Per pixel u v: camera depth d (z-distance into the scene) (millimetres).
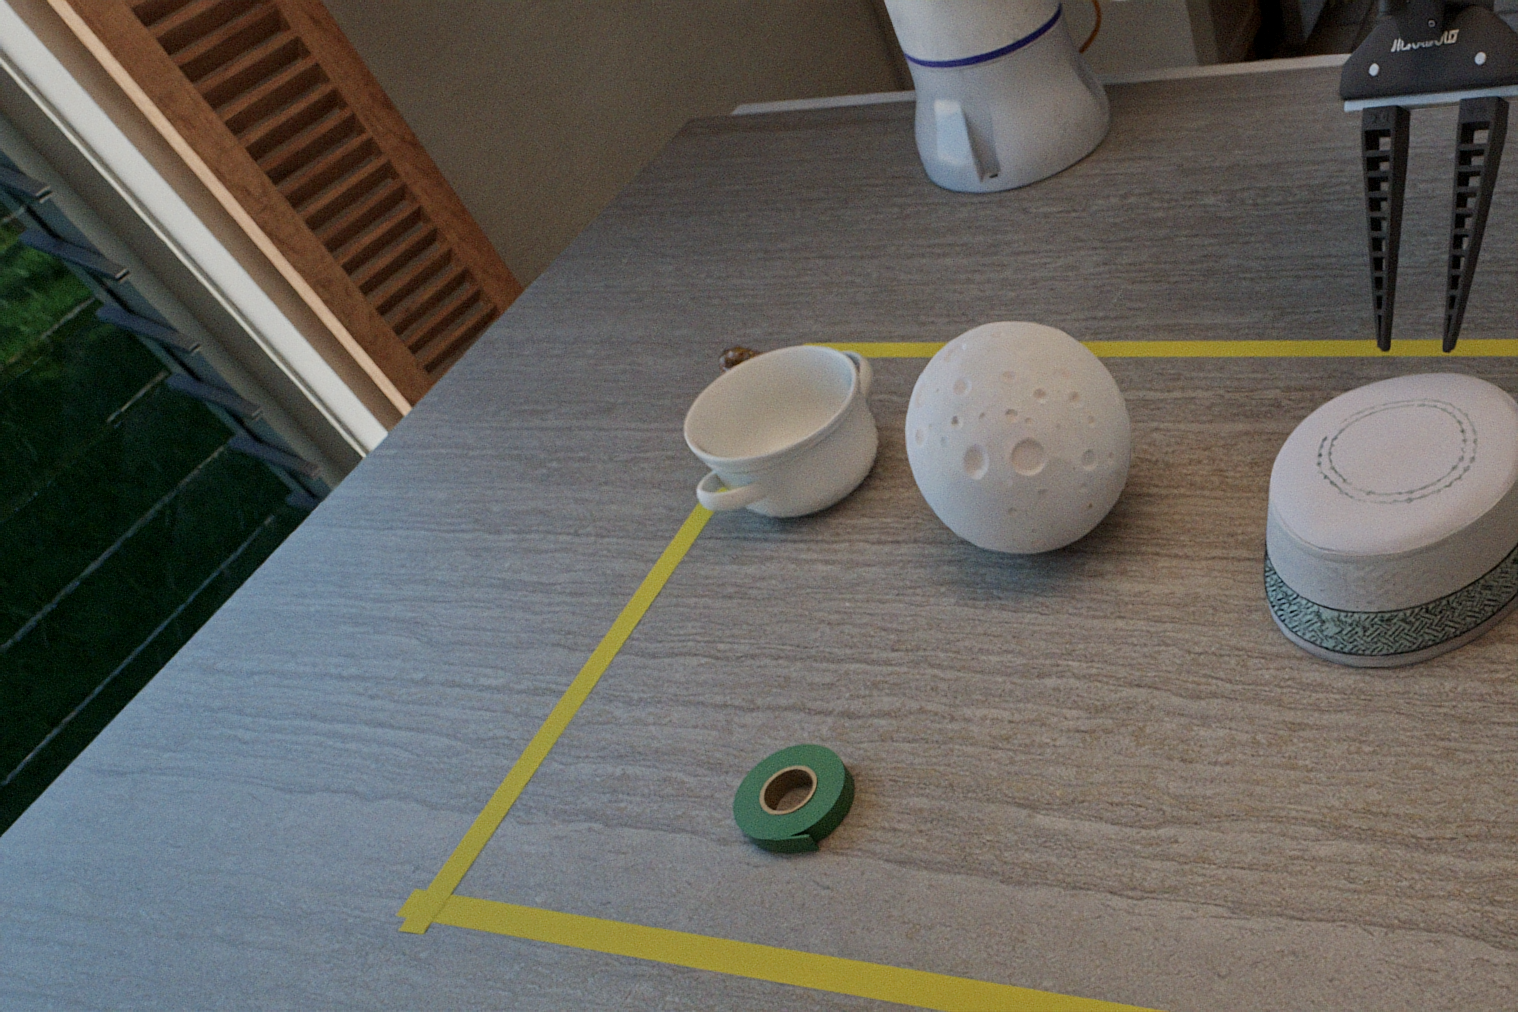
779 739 789
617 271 1235
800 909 702
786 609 866
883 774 753
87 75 1167
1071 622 803
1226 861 667
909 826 724
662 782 785
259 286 1329
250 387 1452
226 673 945
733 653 848
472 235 1460
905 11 1090
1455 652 726
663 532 949
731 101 2038
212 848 827
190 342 1371
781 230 1222
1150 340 984
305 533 1046
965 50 1100
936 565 864
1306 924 634
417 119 1537
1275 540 723
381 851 795
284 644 954
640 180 1360
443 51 1559
